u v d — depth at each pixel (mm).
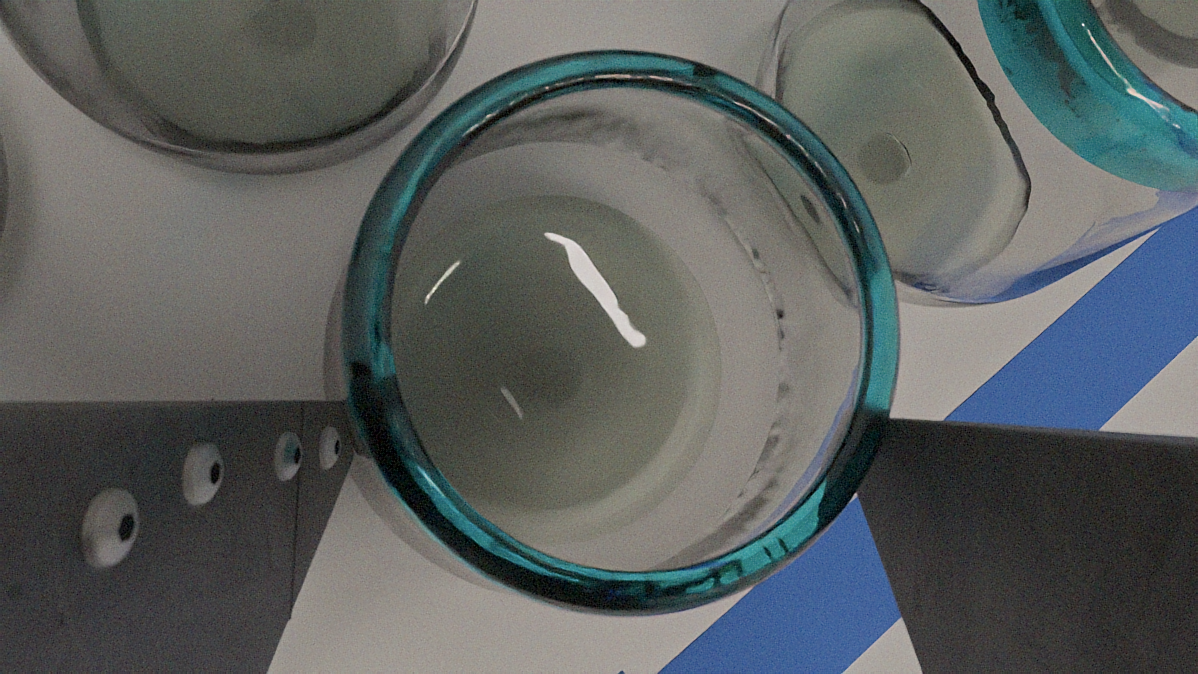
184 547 70
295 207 193
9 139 182
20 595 50
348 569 188
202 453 71
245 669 84
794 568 210
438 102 203
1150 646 56
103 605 59
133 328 184
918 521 95
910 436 99
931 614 91
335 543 188
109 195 185
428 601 191
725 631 204
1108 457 61
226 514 78
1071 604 65
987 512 79
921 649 93
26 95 184
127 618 62
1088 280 237
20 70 184
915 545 96
